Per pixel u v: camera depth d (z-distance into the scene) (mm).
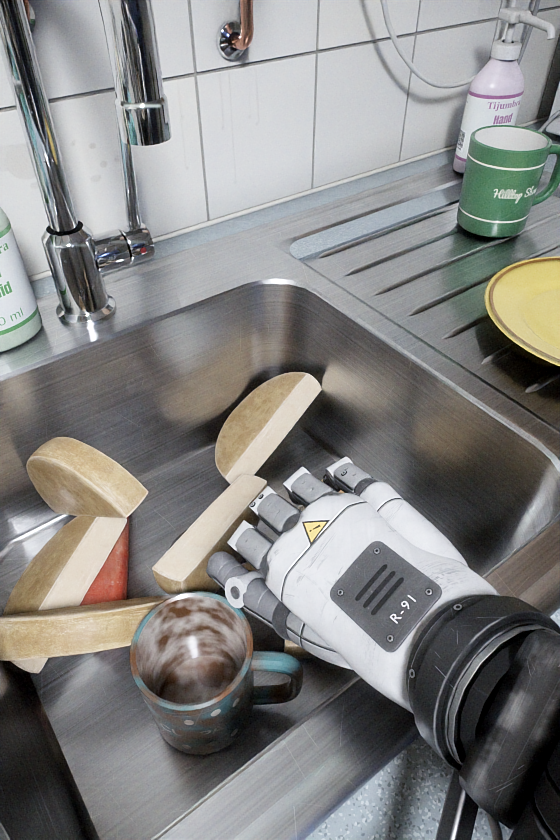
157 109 283
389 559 260
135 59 267
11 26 389
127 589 534
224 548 502
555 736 187
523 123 930
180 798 416
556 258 594
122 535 543
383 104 743
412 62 736
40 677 477
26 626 404
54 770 413
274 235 661
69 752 438
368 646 244
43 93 424
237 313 596
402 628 238
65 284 509
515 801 187
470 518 514
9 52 398
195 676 471
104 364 533
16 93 416
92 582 498
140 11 257
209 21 561
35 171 456
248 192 696
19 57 401
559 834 158
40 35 487
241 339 617
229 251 634
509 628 211
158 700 371
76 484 473
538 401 470
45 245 489
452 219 704
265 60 620
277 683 474
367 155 774
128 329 532
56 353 505
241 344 620
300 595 272
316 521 288
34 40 487
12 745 347
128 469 614
